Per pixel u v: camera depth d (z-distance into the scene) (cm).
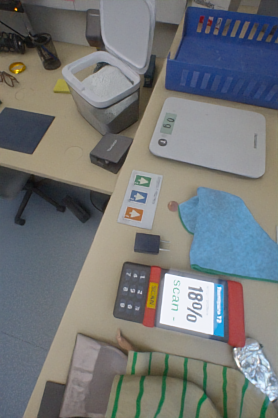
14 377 92.1
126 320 21.5
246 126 34.5
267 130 36.4
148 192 30.6
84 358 20.5
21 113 65.5
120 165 55.4
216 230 26.8
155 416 17.5
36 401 20.2
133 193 30.6
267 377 20.2
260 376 20.2
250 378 20.2
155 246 24.5
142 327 23.0
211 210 27.6
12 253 117.5
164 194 30.7
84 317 23.5
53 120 64.3
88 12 58.0
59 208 125.0
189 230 27.9
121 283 22.8
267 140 35.4
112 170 54.4
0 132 61.8
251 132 33.9
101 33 54.0
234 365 21.4
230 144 32.7
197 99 40.4
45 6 75.1
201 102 37.4
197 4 51.4
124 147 50.9
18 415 86.4
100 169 55.6
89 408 18.7
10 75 71.1
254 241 26.3
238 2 50.1
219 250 26.2
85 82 58.0
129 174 32.4
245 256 25.8
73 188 136.9
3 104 68.0
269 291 24.5
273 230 28.0
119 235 27.9
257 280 24.9
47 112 66.0
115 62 55.8
